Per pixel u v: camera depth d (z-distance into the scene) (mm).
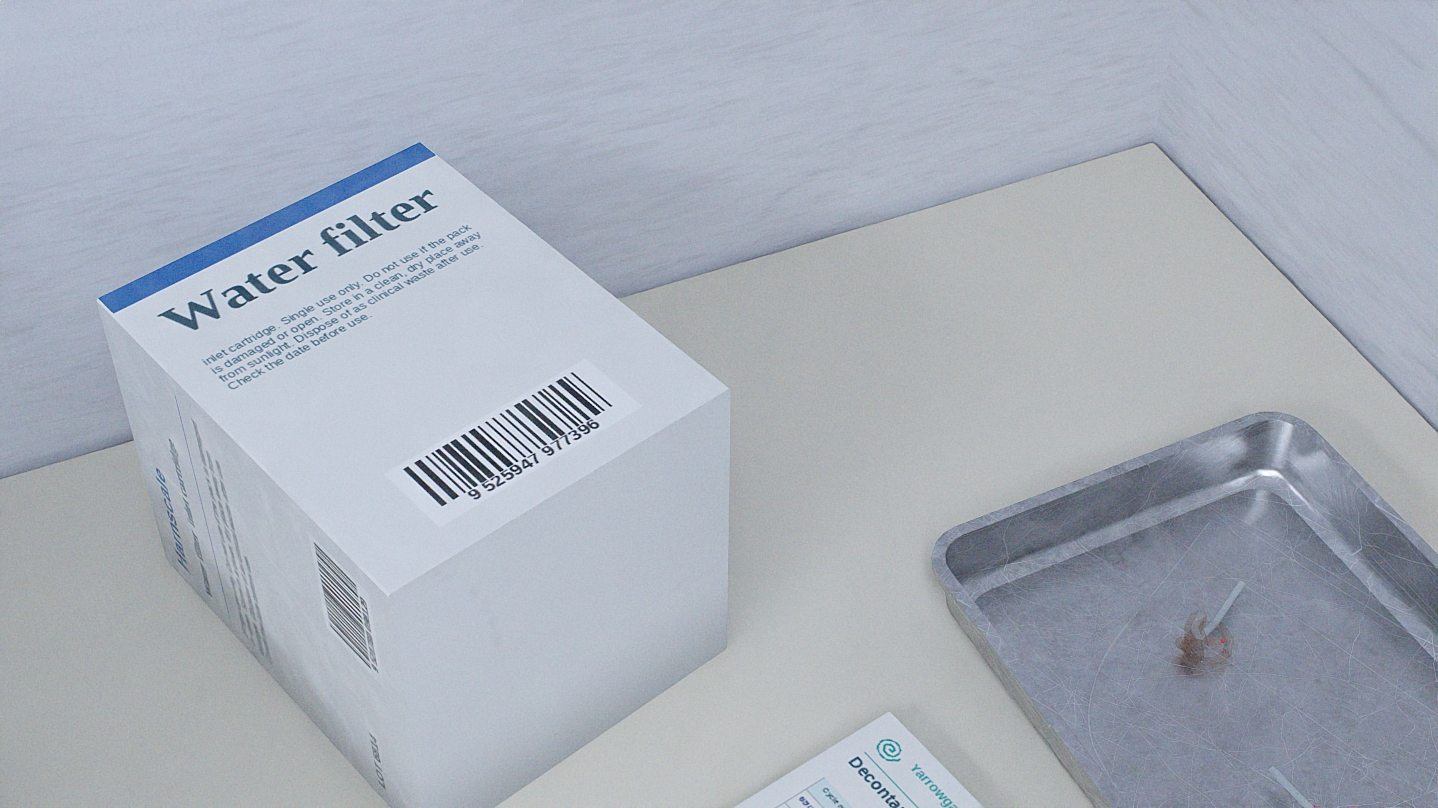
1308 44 903
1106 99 1008
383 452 682
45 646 802
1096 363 919
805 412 896
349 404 698
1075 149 1022
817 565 834
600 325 727
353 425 691
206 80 789
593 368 712
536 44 843
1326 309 947
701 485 726
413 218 768
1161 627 810
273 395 701
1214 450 849
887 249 974
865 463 875
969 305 946
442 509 665
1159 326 937
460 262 751
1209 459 851
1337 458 837
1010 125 992
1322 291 946
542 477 675
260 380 706
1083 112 1007
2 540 841
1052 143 1012
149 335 722
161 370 714
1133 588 824
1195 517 852
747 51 893
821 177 961
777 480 867
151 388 734
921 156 980
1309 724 778
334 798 753
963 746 771
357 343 720
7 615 813
